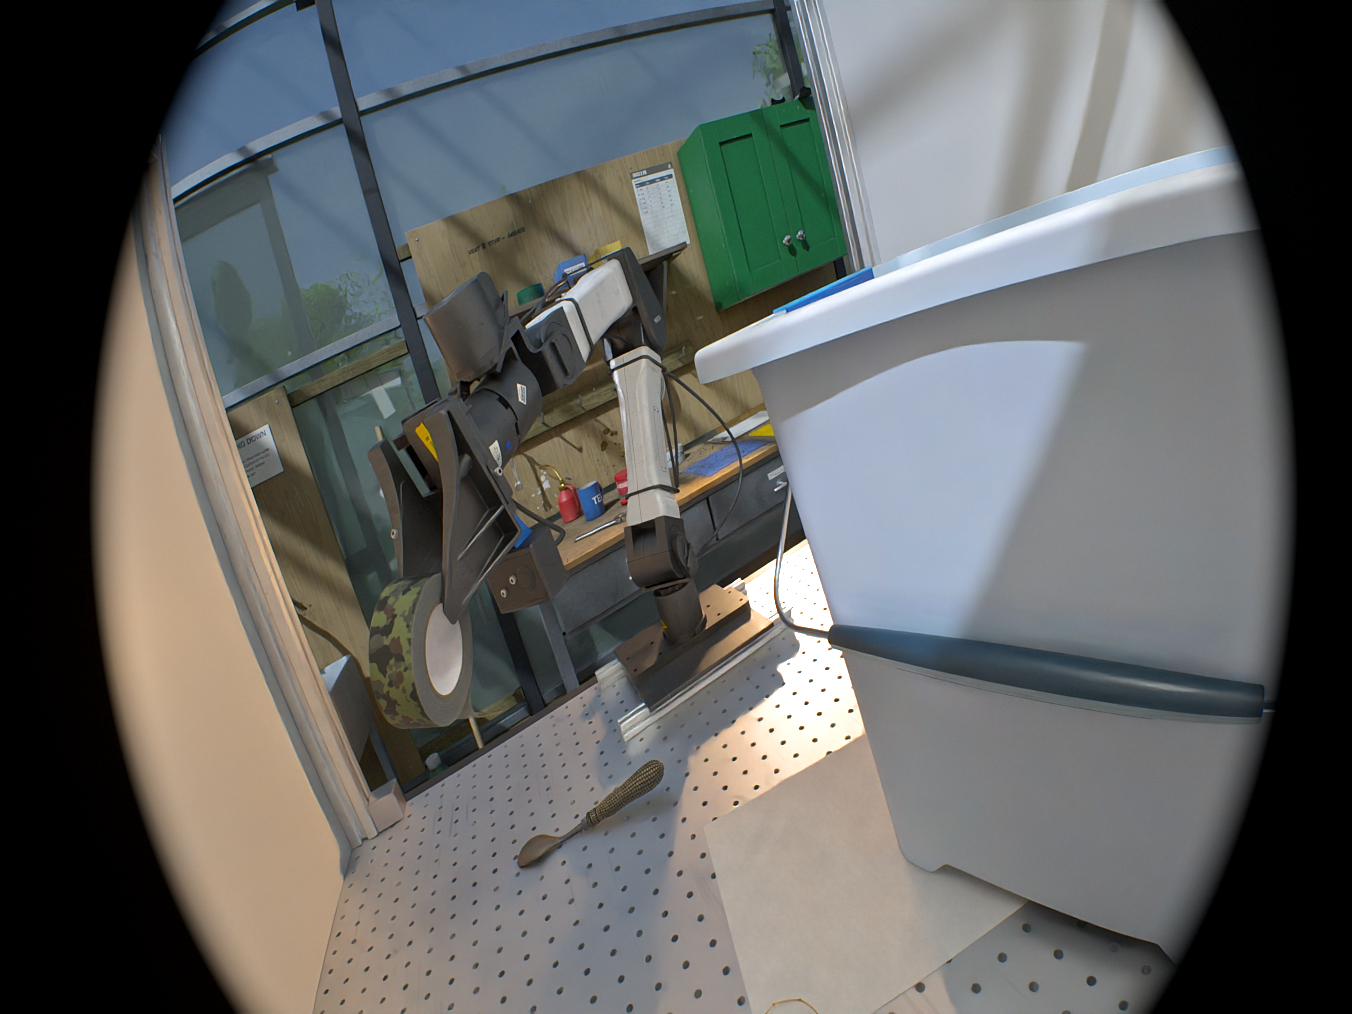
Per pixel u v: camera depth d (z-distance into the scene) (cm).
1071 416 20.5
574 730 74.6
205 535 55.9
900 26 75.0
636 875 48.9
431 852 62.2
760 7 240.8
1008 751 28.9
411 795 75.8
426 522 43.7
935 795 34.6
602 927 45.2
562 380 53.5
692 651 74.6
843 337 27.0
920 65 74.3
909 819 37.5
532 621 421.7
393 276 189.3
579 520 199.8
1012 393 22.0
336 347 184.2
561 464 216.6
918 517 27.8
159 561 45.2
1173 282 16.2
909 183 83.5
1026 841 30.1
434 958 47.8
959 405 23.9
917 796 35.9
